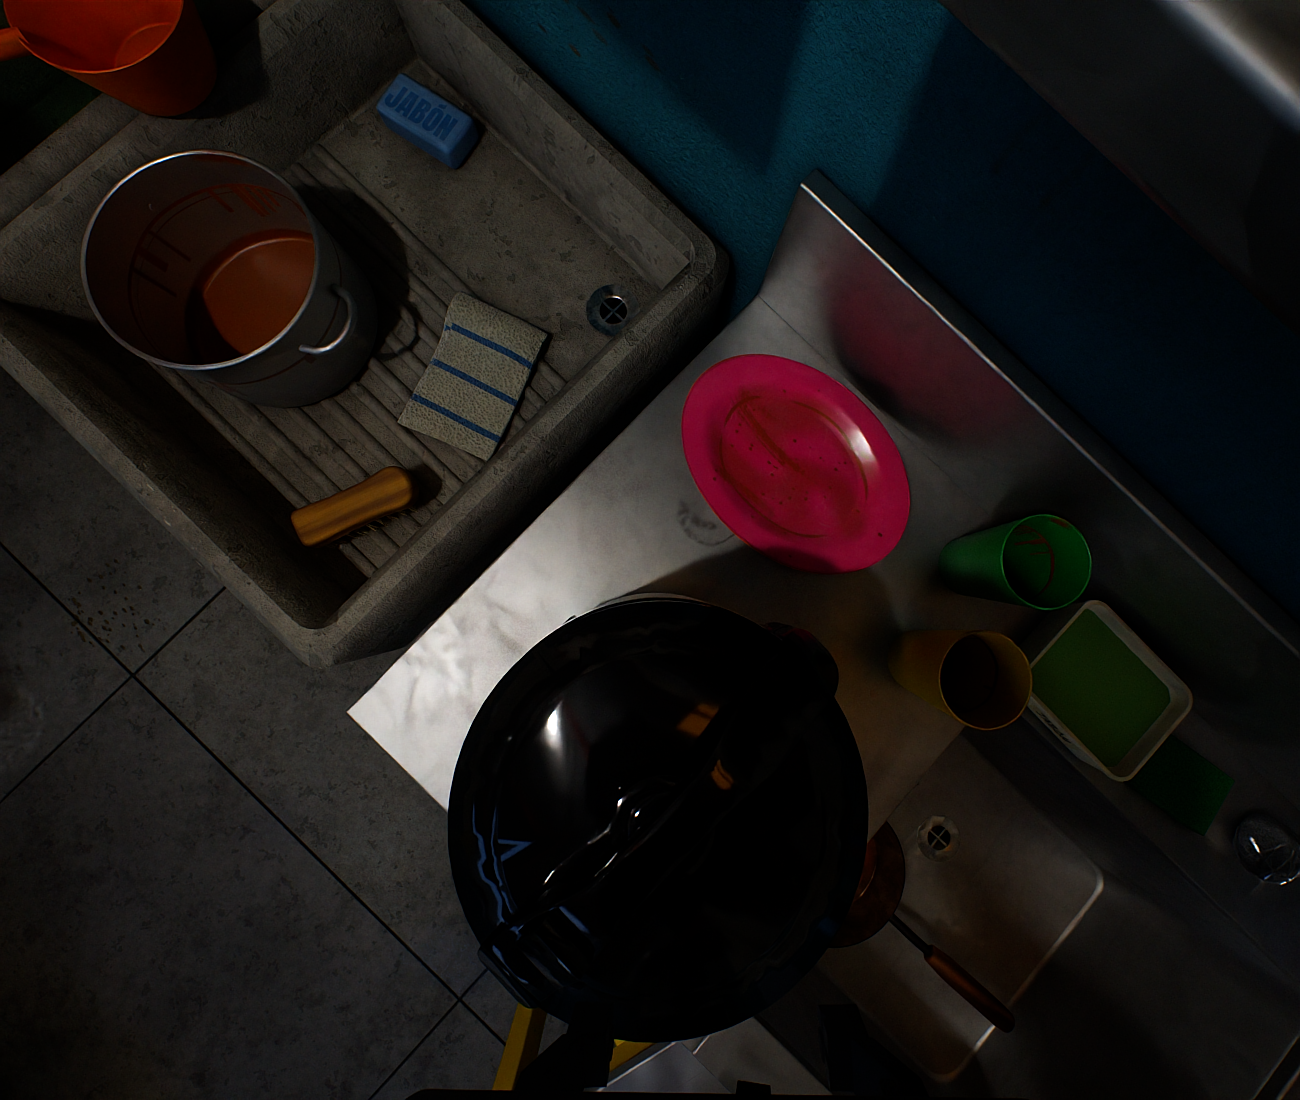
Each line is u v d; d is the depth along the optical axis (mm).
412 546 531
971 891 792
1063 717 520
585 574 538
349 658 543
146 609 1353
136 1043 1276
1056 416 408
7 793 1304
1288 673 424
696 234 572
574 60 535
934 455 554
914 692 502
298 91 617
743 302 646
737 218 535
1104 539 463
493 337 646
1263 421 320
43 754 1314
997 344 410
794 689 302
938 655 443
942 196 360
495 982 1330
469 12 578
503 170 686
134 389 624
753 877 298
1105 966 728
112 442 523
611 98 537
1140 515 413
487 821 295
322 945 1315
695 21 398
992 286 384
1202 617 447
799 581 549
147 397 634
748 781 275
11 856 1293
